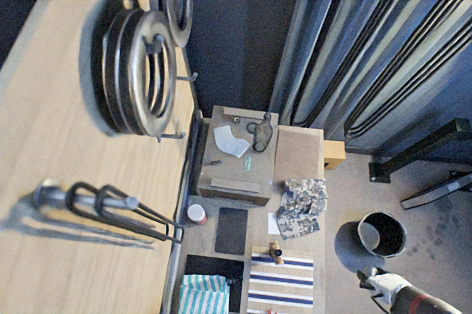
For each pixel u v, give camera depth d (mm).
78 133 417
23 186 318
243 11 1012
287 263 1234
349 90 1601
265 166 1198
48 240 372
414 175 2330
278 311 1162
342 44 1278
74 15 377
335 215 2203
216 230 1290
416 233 2150
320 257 1246
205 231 1288
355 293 1991
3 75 287
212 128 1266
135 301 761
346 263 2068
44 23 323
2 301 301
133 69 429
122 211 613
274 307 1168
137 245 733
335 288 2004
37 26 314
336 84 1362
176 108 1001
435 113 1716
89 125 445
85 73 418
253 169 1193
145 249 806
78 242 447
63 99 374
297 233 1282
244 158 1211
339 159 2105
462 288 2000
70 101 389
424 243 2122
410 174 2333
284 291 1191
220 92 1537
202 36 1153
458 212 2212
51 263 382
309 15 1150
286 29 1031
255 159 1210
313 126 2064
